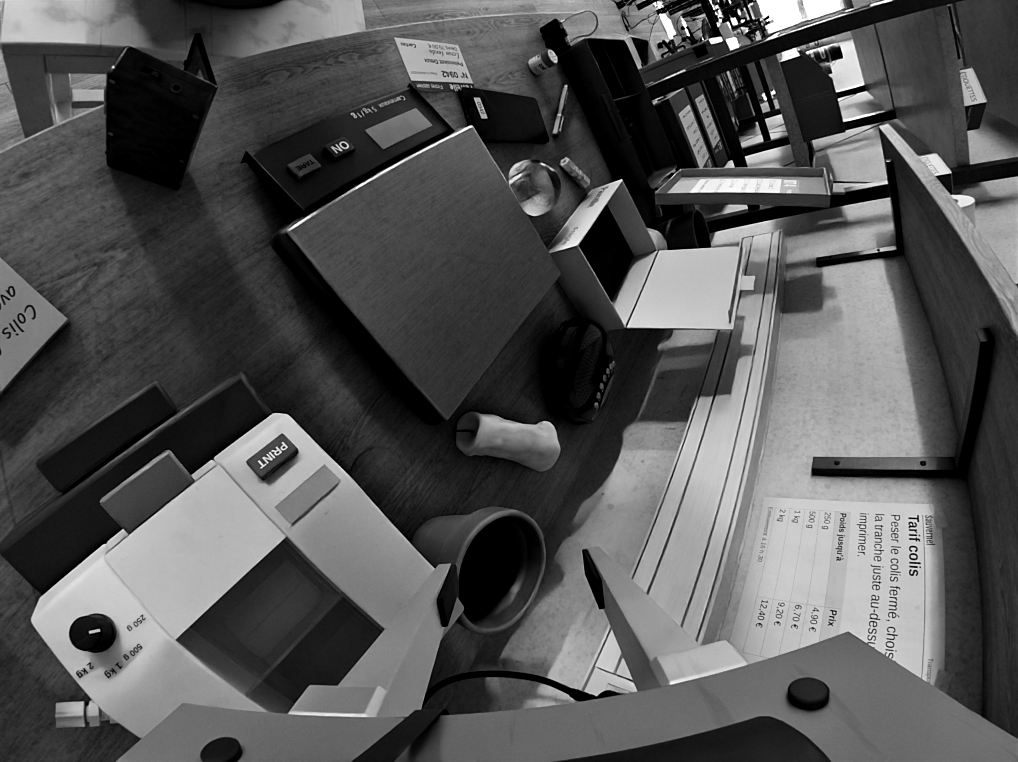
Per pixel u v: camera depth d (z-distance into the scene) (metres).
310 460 0.215
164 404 0.195
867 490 0.416
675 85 0.848
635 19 3.395
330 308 0.315
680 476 0.517
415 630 0.101
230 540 0.176
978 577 0.282
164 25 0.263
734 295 0.555
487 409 0.474
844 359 0.583
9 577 0.150
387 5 1.362
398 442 0.385
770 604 0.376
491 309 0.426
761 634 0.357
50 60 0.209
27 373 0.173
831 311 0.680
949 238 0.357
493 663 0.467
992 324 0.264
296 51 0.311
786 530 0.431
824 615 0.339
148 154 0.200
